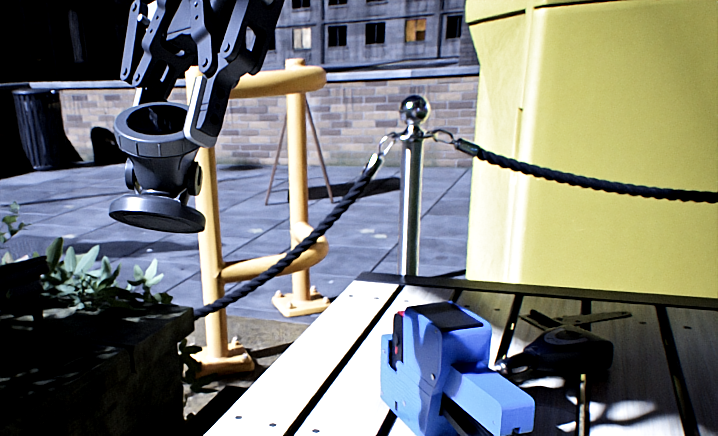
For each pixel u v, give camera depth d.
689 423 0.700
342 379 0.801
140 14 0.493
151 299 1.458
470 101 6.496
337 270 3.773
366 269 3.764
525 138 2.169
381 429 0.696
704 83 2.116
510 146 2.320
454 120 6.602
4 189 6.749
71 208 5.748
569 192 2.207
